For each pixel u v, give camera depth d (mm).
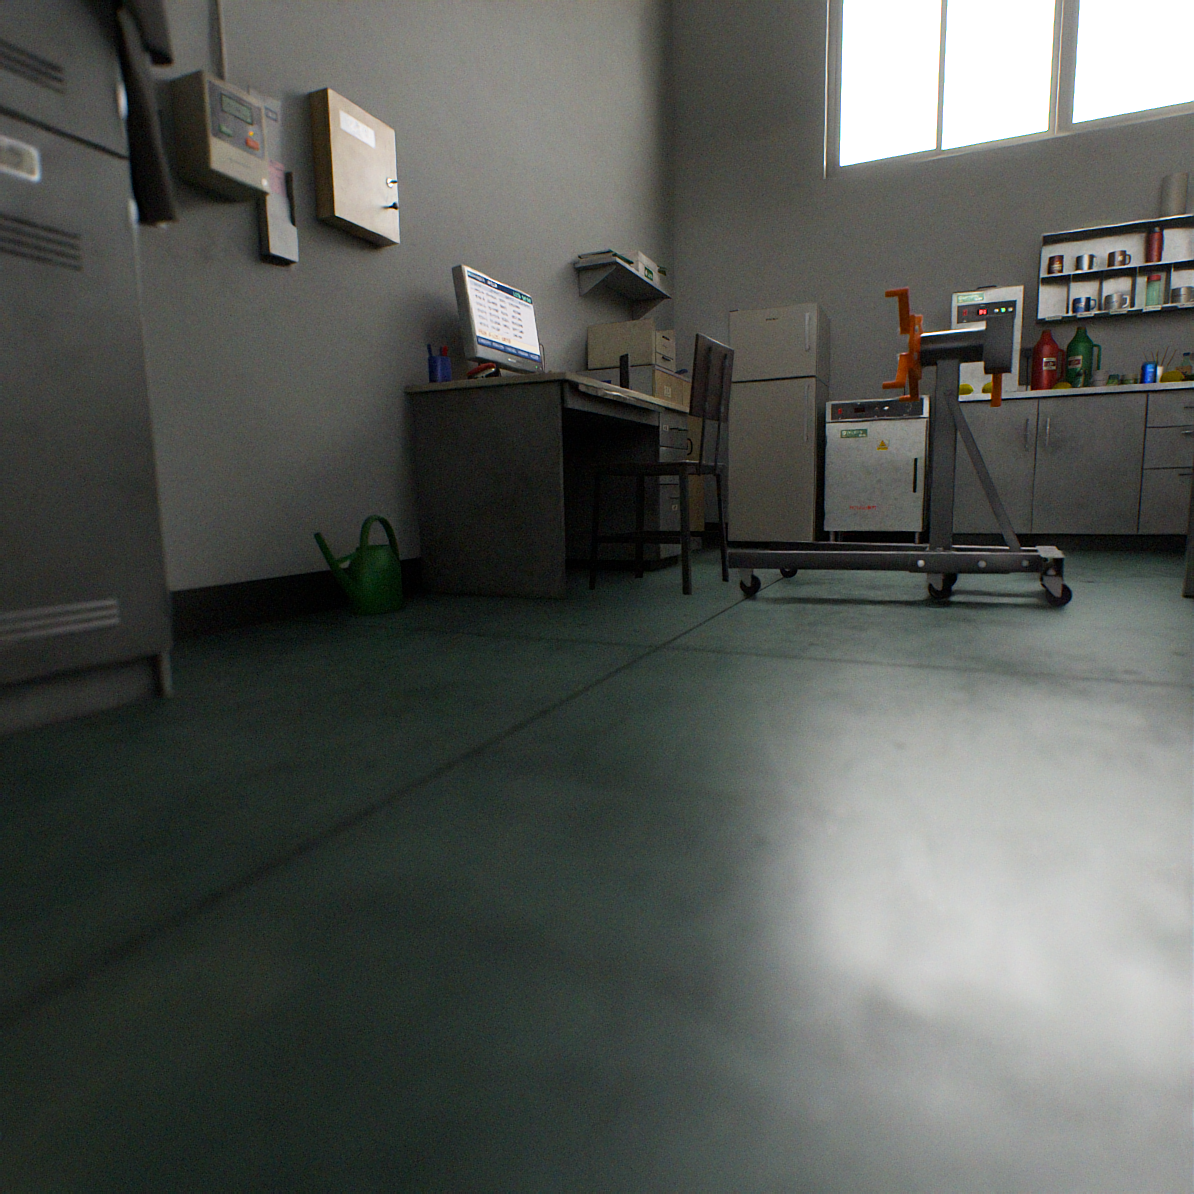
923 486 4281
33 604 1171
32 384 1158
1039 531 4076
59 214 1184
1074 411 3942
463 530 2700
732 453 4629
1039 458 4033
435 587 2783
